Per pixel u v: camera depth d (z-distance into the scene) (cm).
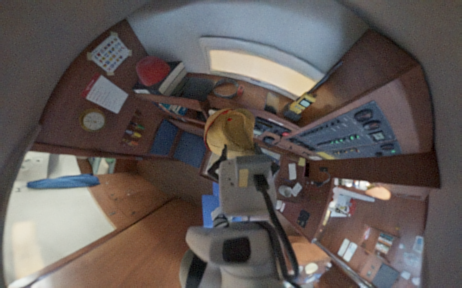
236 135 21.8
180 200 130.8
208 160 68.6
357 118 12.5
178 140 109.4
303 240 101.8
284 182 64.7
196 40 24.6
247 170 7.8
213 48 26.6
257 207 9.8
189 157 102.6
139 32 16.4
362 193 49.1
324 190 44.1
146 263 23.9
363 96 7.8
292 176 65.3
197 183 142.5
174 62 34.8
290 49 19.3
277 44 19.7
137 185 110.4
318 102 24.5
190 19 15.6
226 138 22.8
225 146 21.4
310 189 57.8
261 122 41.5
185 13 13.1
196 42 25.6
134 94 36.4
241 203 10.4
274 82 35.2
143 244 35.8
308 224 43.0
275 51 20.3
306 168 65.5
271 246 5.4
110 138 29.9
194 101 32.3
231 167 15.2
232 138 21.8
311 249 70.0
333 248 70.1
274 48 19.7
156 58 25.3
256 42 20.3
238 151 21.7
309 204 51.9
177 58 34.8
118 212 48.5
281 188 60.4
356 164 26.4
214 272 6.6
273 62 25.7
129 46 18.3
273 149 69.9
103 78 16.1
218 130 25.4
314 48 14.6
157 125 67.0
